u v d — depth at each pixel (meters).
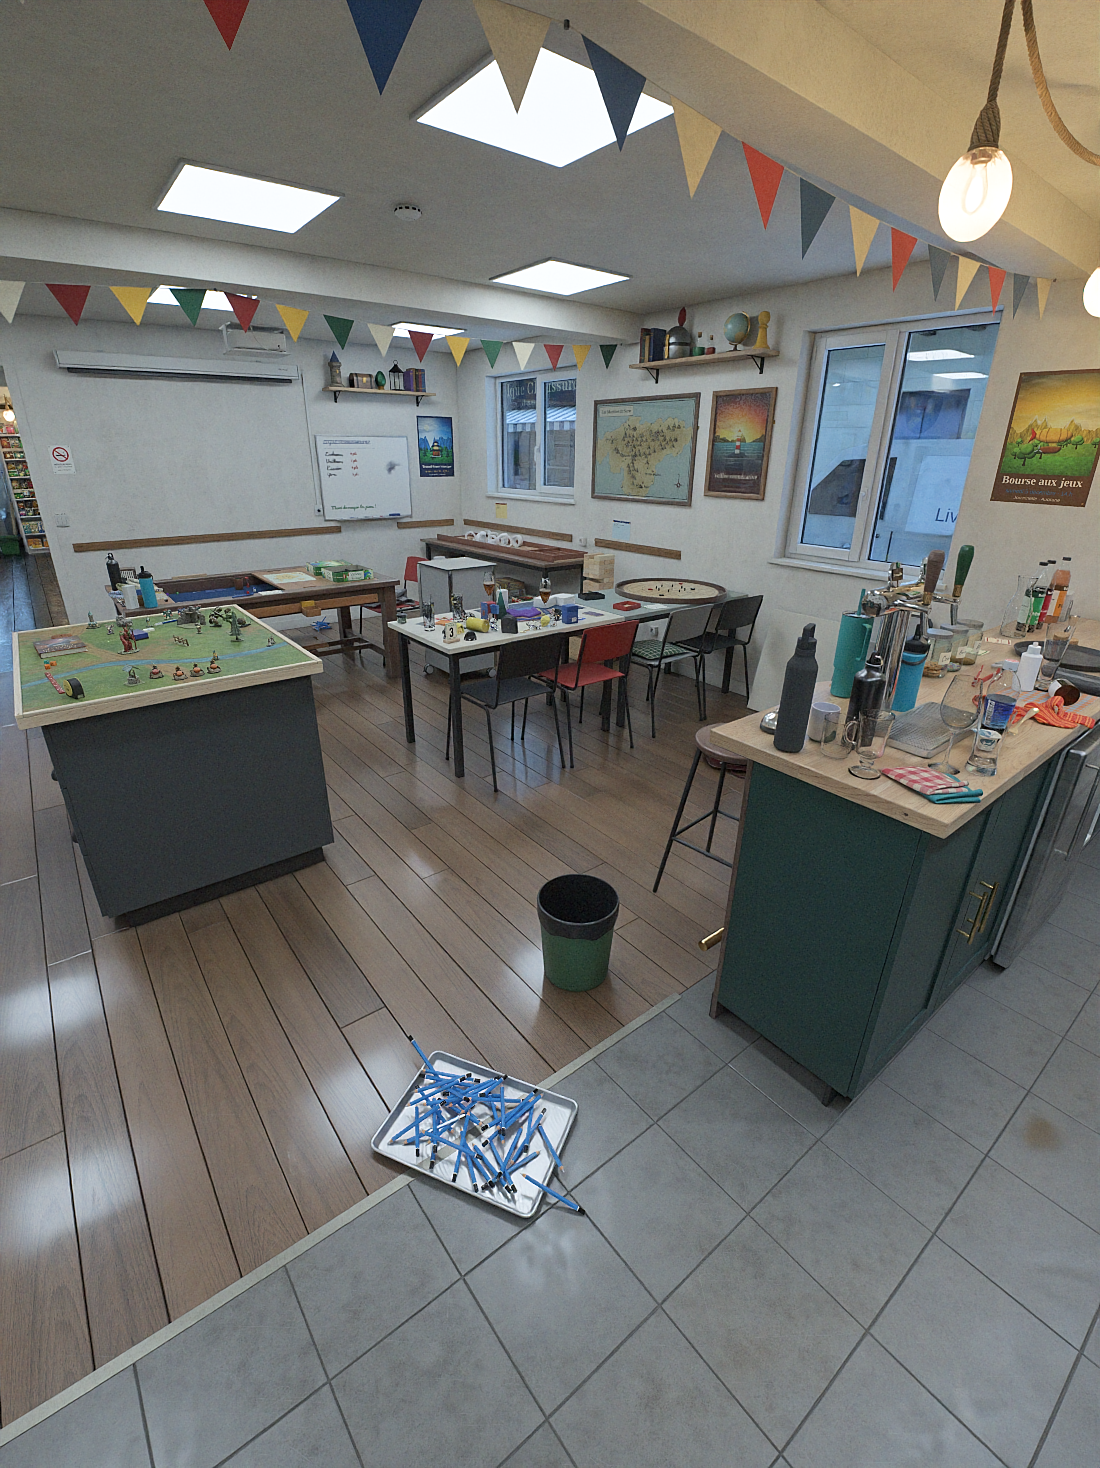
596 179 2.393
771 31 1.348
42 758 3.731
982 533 3.371
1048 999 2.117
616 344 4.801
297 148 2.141
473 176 2.375
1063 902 2.591
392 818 3.163
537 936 2.398
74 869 2.737
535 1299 1.346
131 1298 1.327
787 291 3.860
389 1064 1.882
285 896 2.596
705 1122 1.724
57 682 2.225
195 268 3.050
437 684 4.998
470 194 2.546
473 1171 1.580
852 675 1.968
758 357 4.068
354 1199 1.531
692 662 5.160
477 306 3.952
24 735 4.033
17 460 11.149
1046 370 2.991
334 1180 1.571
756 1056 1.918
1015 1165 1.606
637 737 4.097
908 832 1.400
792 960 1.738
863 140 1.658
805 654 1.529
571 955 2.074
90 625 2.908
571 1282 1.376
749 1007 1.908
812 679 1.543
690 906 2.565
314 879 2.702
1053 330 2.932
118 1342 1.255
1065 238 2.493
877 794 1.429
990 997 2.130
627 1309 1.330
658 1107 1.764
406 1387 1.207
